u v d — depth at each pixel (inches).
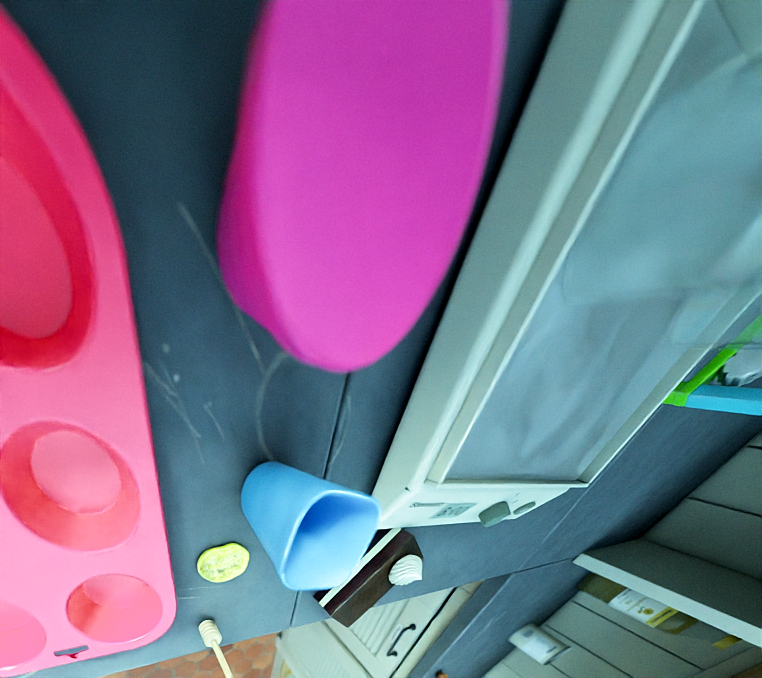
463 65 2.96
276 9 2.40
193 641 12.86
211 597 11.47
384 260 3.77
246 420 7.64
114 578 9.19
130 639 9.45
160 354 6.15
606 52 4.58
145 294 5.51
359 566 12.58
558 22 4.97
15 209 4.38
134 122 4.33
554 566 23.72
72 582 7.32
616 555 23.94
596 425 10.25
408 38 2.74
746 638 18.04
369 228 3.51
